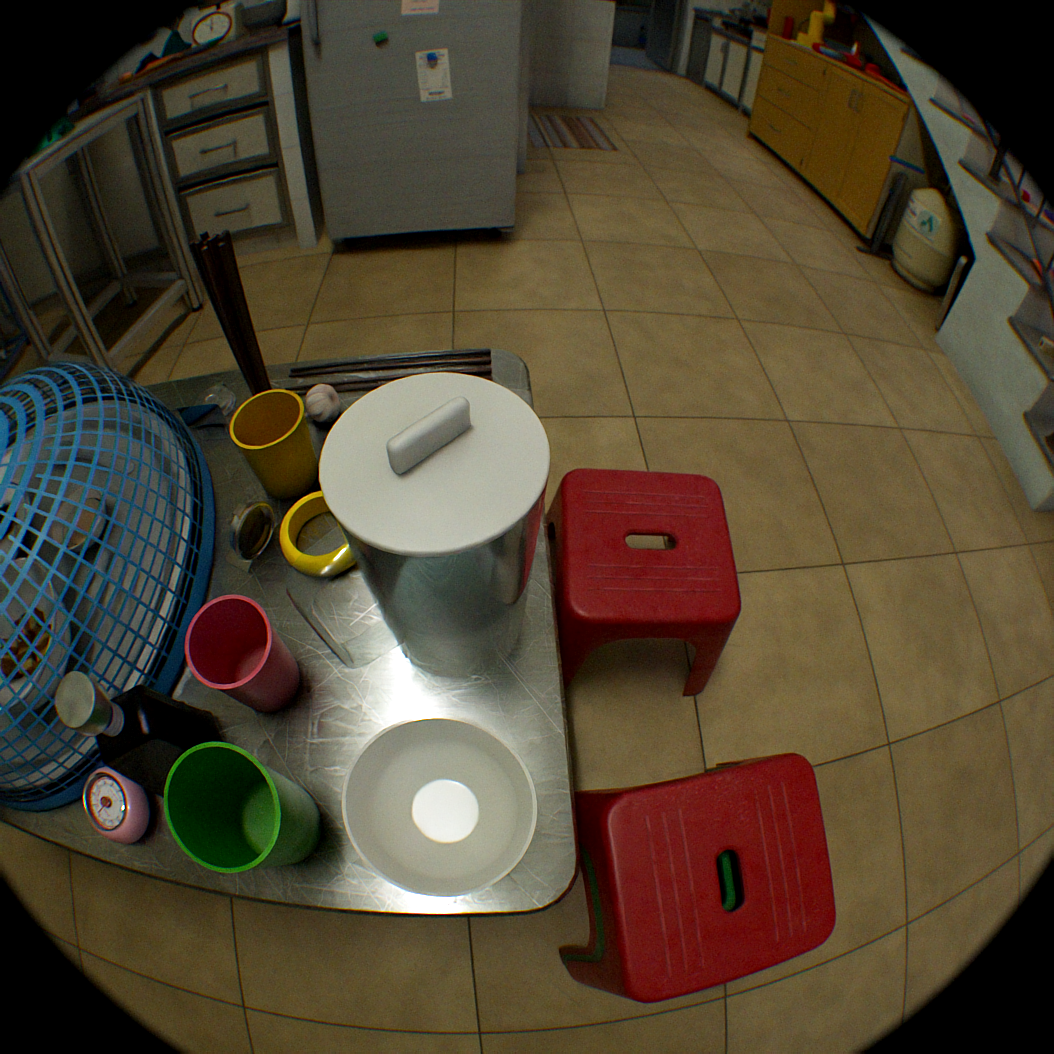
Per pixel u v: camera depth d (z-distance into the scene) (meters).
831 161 1.941
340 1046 0.569
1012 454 1.284
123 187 1.243
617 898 0.460
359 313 1.439
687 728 0.903
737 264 1.678
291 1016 0.590
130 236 1.422
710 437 1.242
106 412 0.601
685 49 3.502
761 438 1.251
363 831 0.314
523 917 0.730
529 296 1.491
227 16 0.952
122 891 0.659
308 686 0.461
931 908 0.670
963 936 0.612
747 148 2.509
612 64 3.766
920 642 0.984
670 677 0.951
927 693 0.922
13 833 0.651
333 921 0.703
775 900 0.449
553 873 0.388
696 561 0.778
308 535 0.539
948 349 1.540
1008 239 1.136
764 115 2.375
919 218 1.551
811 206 2.105
